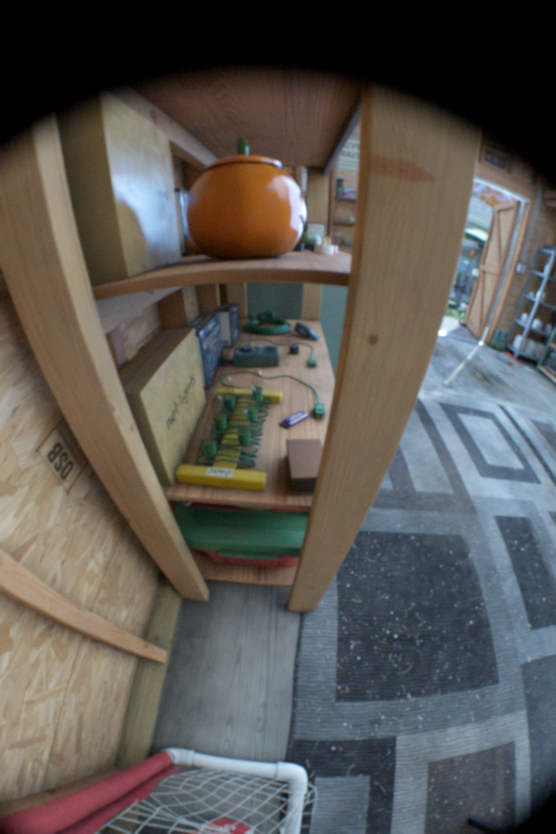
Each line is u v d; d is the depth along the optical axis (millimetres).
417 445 1414
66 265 188
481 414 1651
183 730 637
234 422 630
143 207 229
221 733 635
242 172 199
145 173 205
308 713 665
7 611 313
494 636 737
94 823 170
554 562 880
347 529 470
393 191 124
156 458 475
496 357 2535
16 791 212
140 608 780
